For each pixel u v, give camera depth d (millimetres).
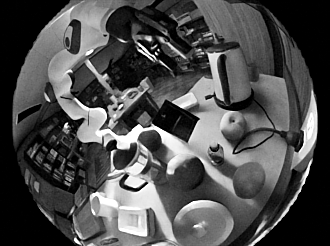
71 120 4100
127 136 869
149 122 1887
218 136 290
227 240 72
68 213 605
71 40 108
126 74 7160
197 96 487
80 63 1735
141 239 150
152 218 190
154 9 79
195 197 204
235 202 143
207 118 363
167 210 208
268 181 121
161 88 3347
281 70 551
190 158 214
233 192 163
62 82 309
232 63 217
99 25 101
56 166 1427
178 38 115
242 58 204
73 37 105
